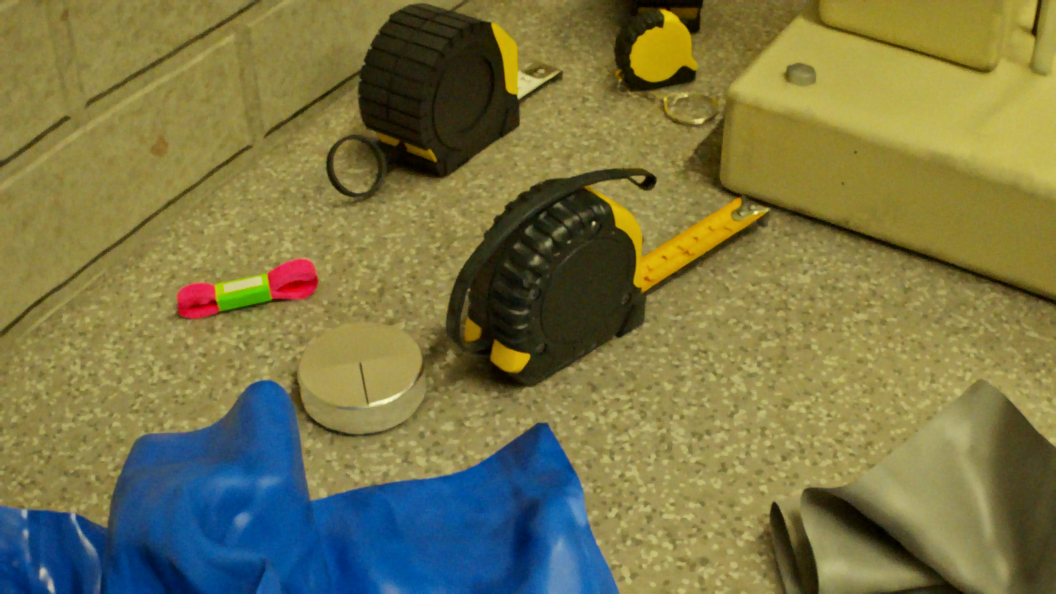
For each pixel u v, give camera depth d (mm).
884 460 372
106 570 312
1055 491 358
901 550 378
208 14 539
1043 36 539
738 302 505
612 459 434
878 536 381
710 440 441
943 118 512
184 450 350
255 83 588
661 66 644
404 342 461
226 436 349
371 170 589
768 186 552
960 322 493
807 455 434
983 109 520
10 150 457
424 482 421
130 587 310
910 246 528
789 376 468
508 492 410
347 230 549
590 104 639
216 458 340
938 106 521
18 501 414
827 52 561
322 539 396
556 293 442
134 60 506
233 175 597
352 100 646
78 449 436
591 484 424
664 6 688
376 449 439
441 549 393
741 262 527
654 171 586
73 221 505
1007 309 499
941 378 465
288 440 342
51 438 441
